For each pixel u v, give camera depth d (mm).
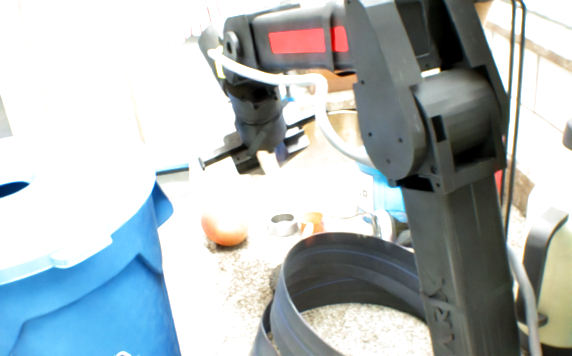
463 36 365
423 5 374
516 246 862
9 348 1104
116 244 1177
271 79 480
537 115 863
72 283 1110
